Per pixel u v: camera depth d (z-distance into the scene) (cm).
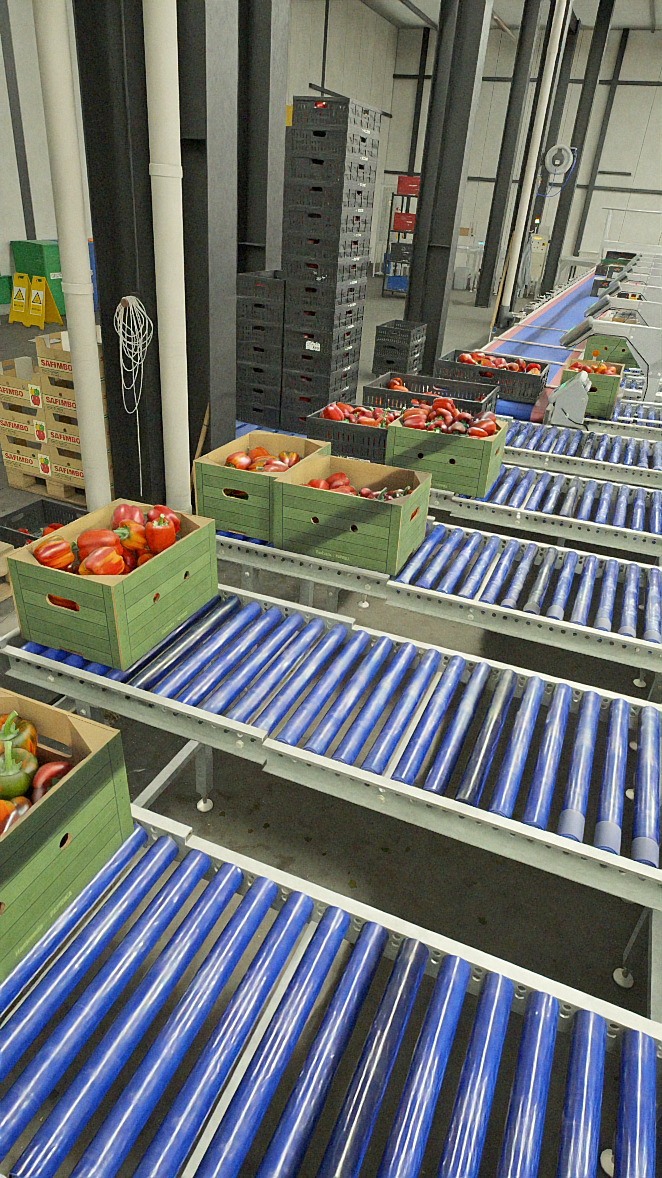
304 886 109.2
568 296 913.7
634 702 154.5
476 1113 82.0
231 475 212.6
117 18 319.0
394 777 130.8
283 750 136.2
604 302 522.2
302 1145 79.1
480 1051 88.0
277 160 544.6
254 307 515.3
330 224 468.1
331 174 454.0
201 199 354.2
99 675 156.6
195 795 237.1
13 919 92.4
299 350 514.9
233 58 329.5
